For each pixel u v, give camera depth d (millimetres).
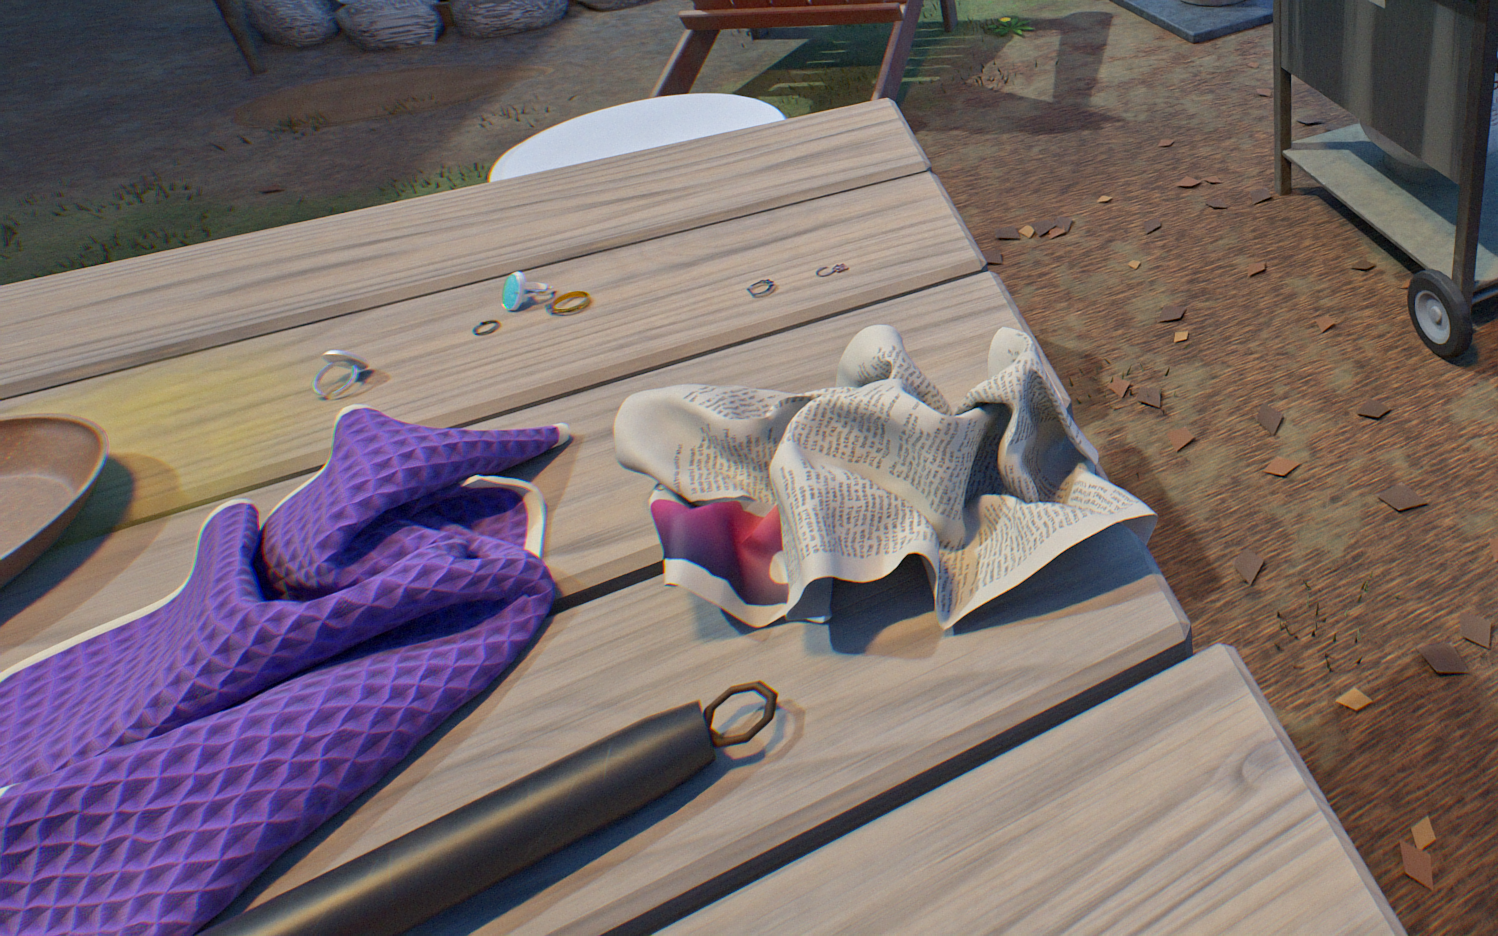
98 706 355
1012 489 432
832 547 376
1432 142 1604
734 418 447
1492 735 1098
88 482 434
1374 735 1099
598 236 655
